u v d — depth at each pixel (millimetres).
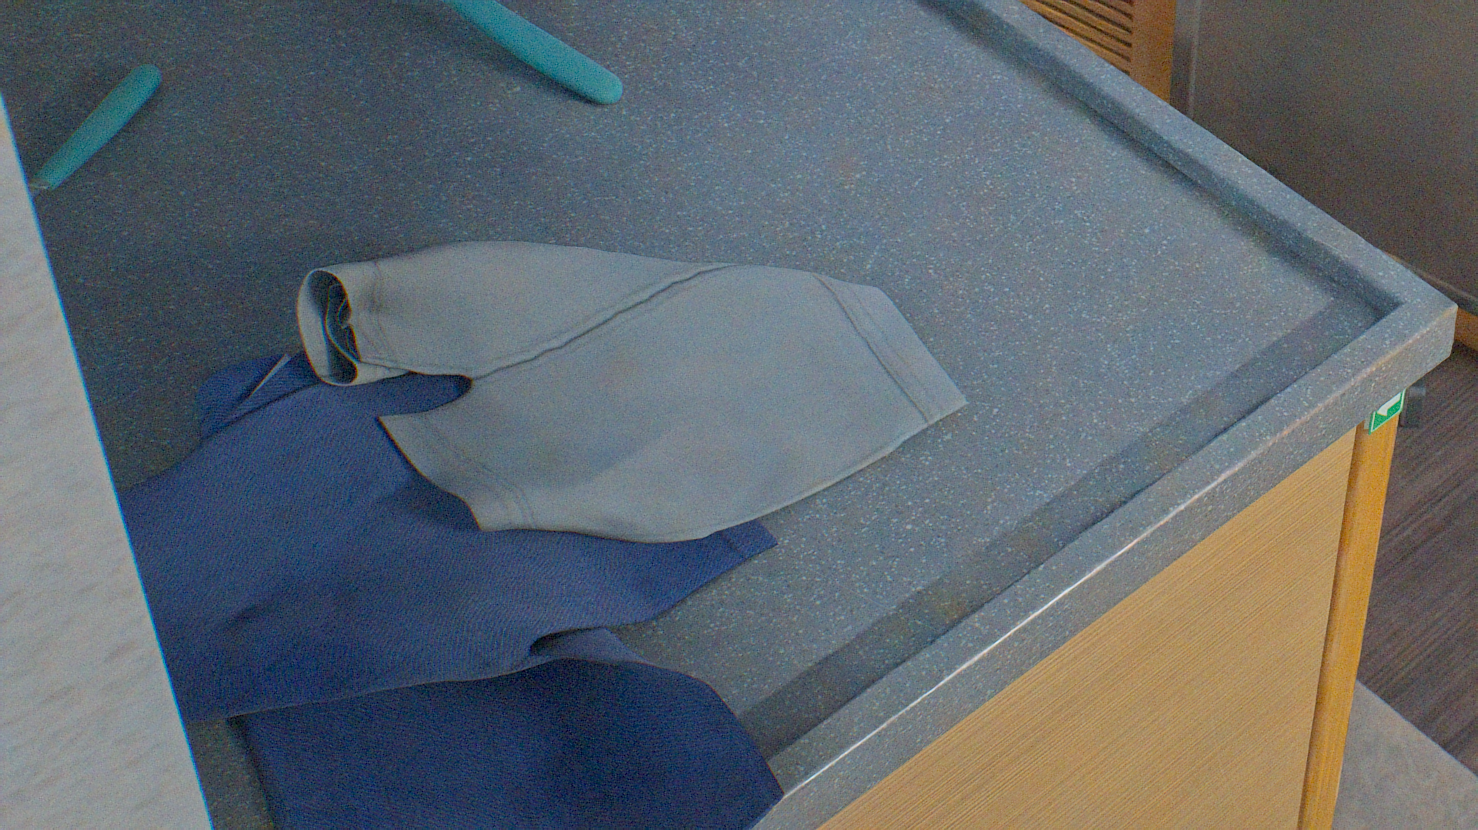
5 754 619
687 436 1179
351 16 1370
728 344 1220
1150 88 2567
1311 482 1296
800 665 1105
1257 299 1292
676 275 1232
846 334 1231
